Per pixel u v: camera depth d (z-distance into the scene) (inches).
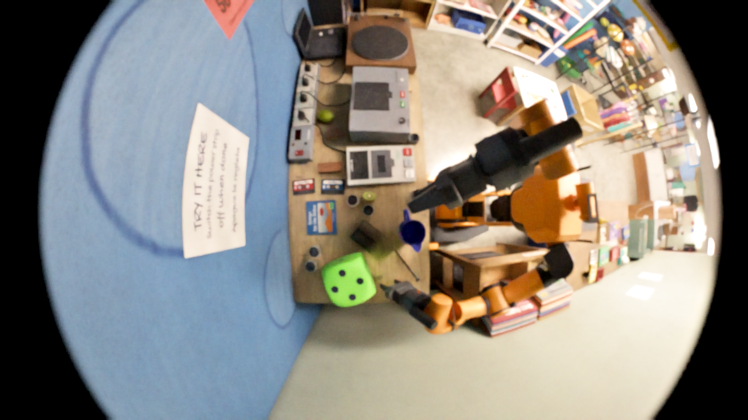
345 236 32.62
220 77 12.24
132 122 4.79
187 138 10.07
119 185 4.60
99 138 2.60
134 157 5.52
